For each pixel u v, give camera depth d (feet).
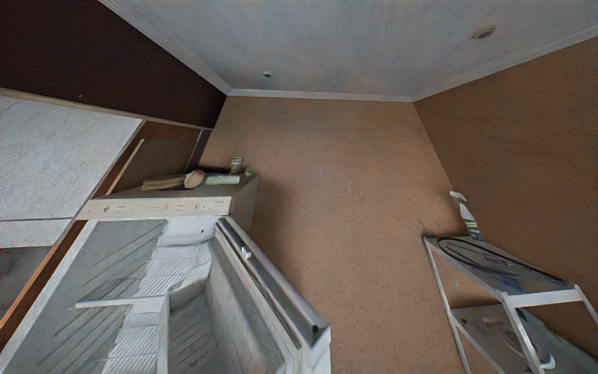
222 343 0.977
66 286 1.537
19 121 2.890
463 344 2.476
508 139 2.894
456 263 2.506
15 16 1.161
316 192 3.495
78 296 1.632
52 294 1.448
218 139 3.960
